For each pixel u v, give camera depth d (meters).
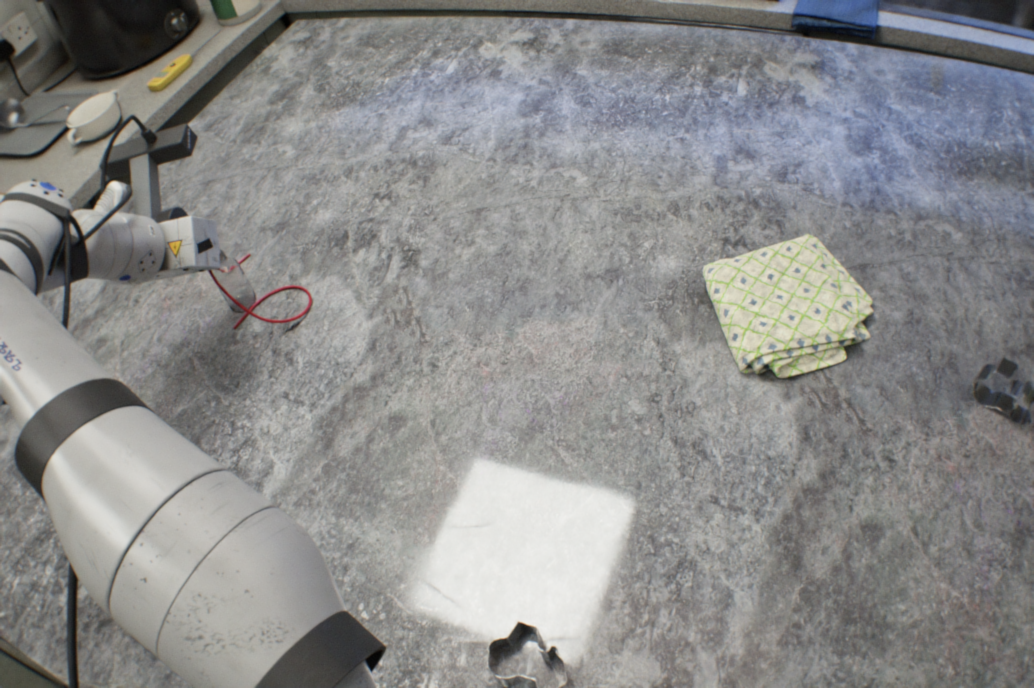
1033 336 0.797
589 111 1.188
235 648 0.300
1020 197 0.936
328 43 1.501
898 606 0.646
